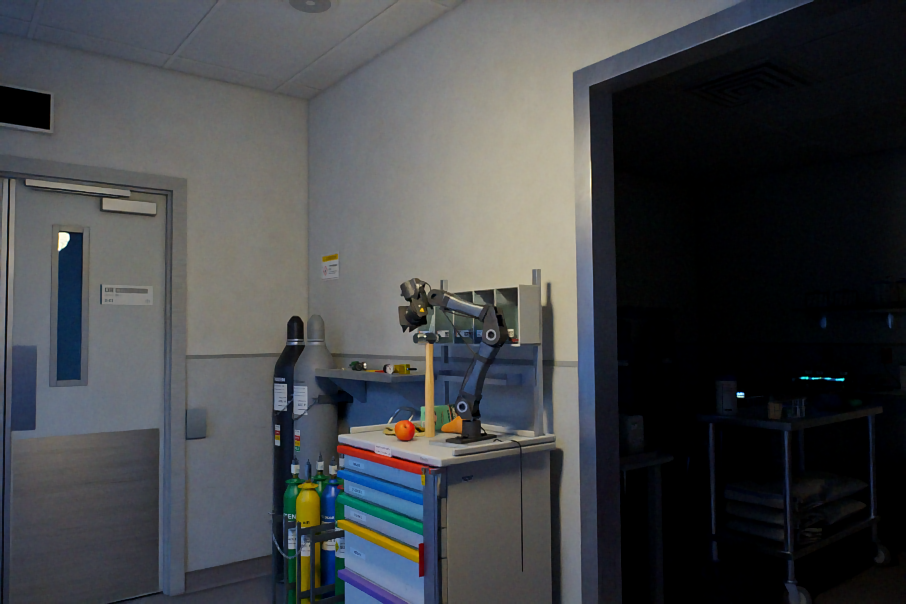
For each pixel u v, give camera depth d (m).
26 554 3.125
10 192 3.143
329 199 3.799
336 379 3.347
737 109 4.276
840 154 5.375
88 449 3.303
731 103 4.116
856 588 3.456
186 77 3.605
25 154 3.135
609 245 2.323
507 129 2.630
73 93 3.269
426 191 3.054
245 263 3.765
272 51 3.346
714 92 3.912
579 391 2.298
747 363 6.098
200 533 3.554
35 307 3.191
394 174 3.268
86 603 3.269
